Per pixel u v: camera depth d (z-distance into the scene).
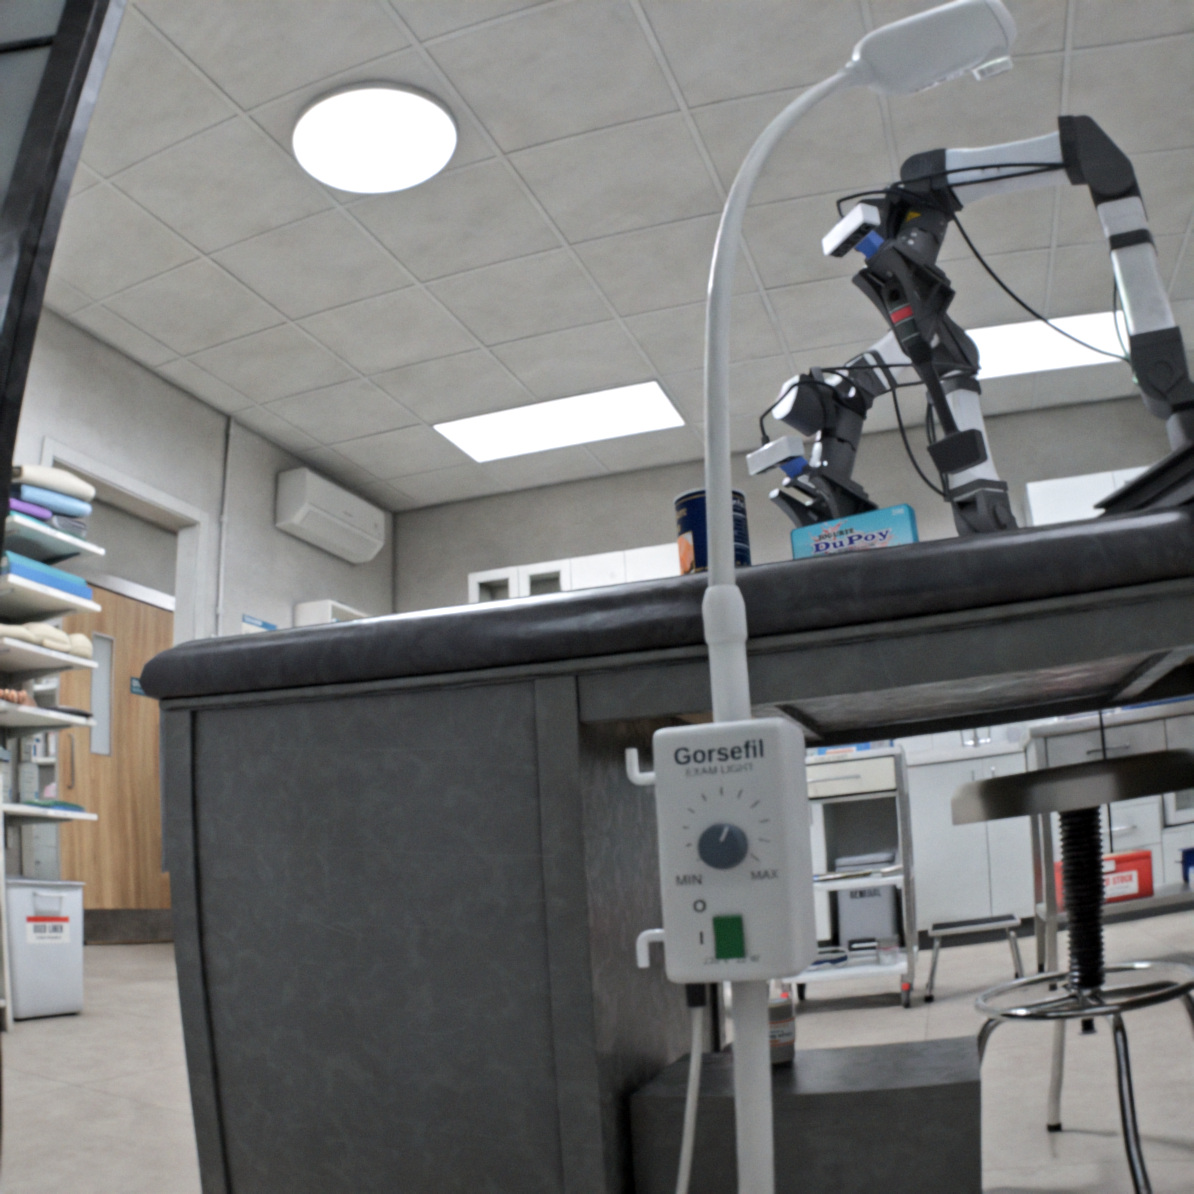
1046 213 3.395
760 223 3.522
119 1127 1.622
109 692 5.574
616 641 1.015
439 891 1.040
